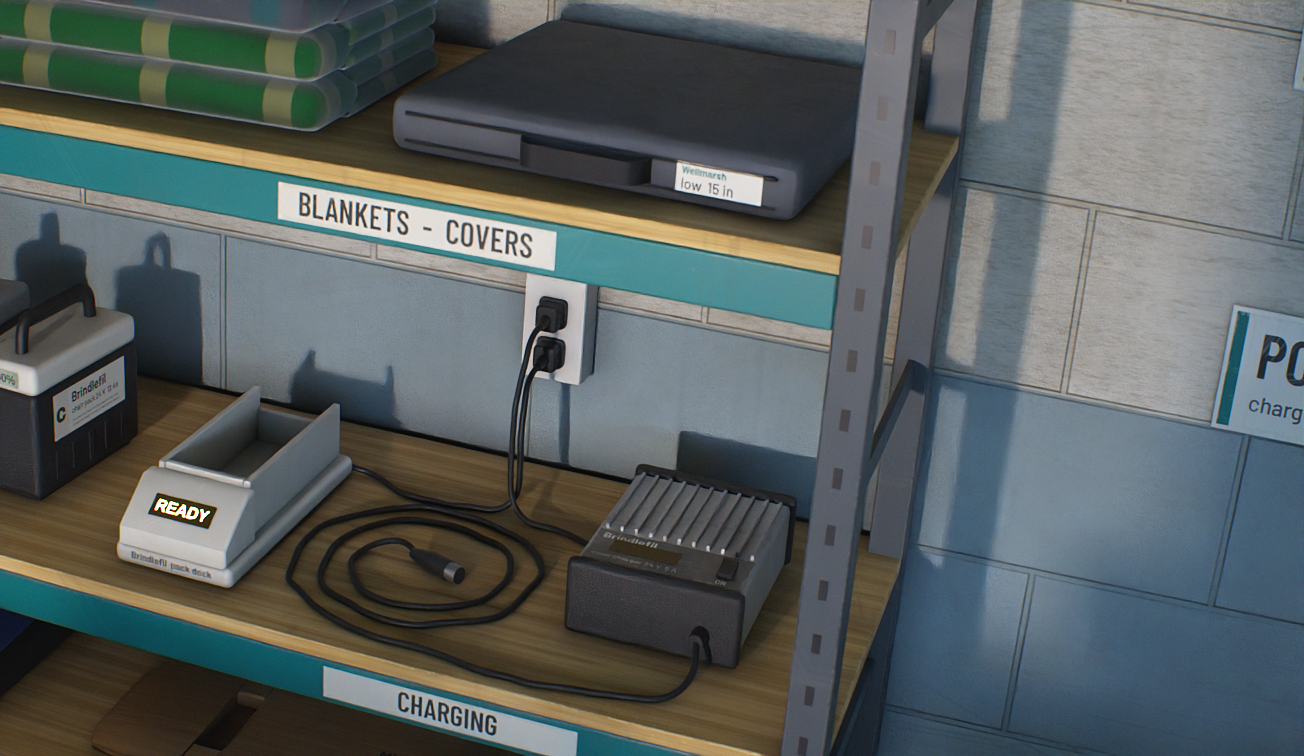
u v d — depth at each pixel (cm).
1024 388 197.8
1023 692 209.4
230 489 186.3
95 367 201.3
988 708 211.3
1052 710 209.0
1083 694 207.2
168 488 186.6
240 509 184.5
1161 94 183.4
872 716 209.8
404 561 193.0
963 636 209.3
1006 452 200.7
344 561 191.9
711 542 185.0
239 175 163.3
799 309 151.7
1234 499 194.6
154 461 208.5
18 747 199.3
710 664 179.8
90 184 168.3
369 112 175.6
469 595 187.9
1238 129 182.2
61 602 185.7
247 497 185.3
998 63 187.5
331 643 177.3
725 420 209.5
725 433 210.0
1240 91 180.9
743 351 206.2
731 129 161.7
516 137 160.4
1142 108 184.5
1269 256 185.3
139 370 231.5
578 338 206.6
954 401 200.7
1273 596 196.7
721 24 194.9
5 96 172.1
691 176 156.0
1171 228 187.5
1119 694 205.9
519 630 182.6
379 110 176.5
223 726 207.3
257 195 163.4
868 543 205.2
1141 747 207.2
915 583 209.0
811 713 163.3
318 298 220.2
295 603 183.4
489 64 175.0
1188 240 187.3
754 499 194.6
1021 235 192.5
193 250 223.4
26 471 195.3
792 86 177.3
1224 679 201.5
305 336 222.5
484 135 161.3
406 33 183.5
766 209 154.7
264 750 200.7
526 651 179.1
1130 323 192.0
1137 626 202.6
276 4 163.0
